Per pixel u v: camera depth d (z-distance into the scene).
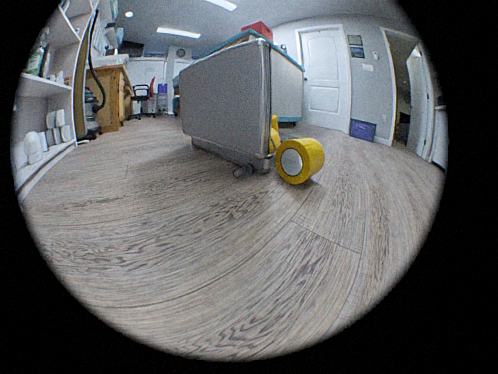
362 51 0.879
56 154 0.227
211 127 0.444
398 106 1.762
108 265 0.061
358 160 0.467
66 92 0.313
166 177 0.346
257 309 0.052
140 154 0.497
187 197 0.272
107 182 0.257
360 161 0.452
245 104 0.320
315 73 1.817
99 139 0.703
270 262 0.124
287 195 0.284
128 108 2.282
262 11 1.593
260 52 0.244
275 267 0.114
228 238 0.173
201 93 0.436
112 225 0.138
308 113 2.128
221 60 0.331
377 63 0.734
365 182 0.271
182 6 1.384
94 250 0.067
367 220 0.131
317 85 1.853
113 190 0.235
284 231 0.180
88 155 0.397
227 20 2.037
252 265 0.122
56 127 0.282
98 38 0.726
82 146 0.505
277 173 0.398
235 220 0.215
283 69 1.158
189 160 0.478
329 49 1.422
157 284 0.072
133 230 0.149
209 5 1.470
